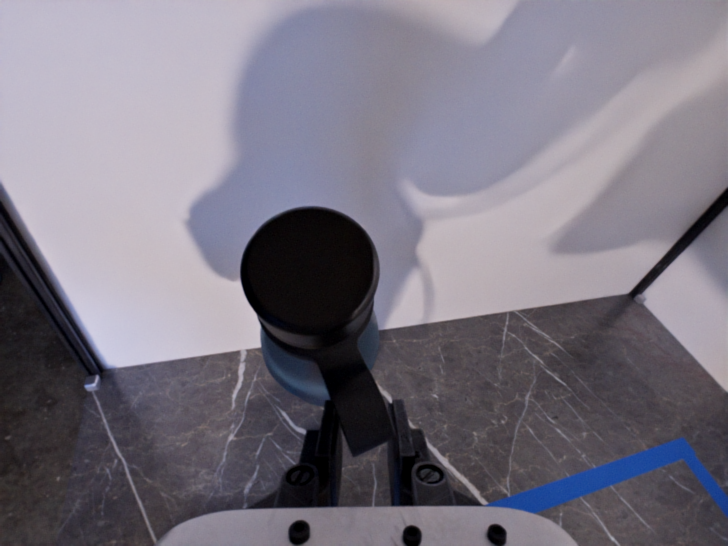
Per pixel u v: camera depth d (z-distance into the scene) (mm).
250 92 417
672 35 513
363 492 605
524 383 799
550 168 630
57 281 518
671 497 677
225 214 518
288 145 473
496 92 501
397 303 783
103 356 650
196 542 83
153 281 565
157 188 465
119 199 461
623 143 636
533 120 550
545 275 869
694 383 874
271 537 84
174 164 450
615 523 632
